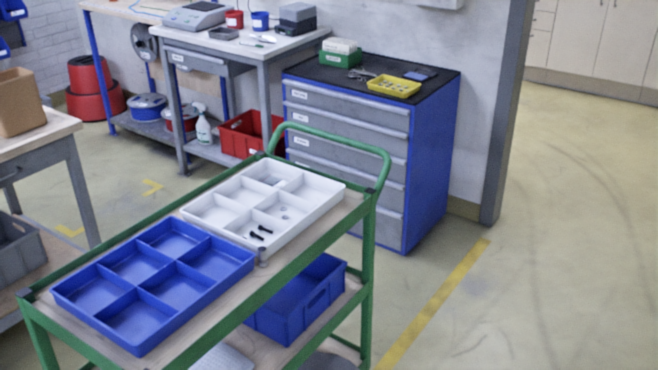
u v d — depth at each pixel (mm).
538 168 3587
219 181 1804
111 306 1289
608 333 2409
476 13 2625
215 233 1542
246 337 1683
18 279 2417
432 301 2586
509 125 2789
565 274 2731
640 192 3336
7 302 2298
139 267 1450
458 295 2618
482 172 2961
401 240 2827
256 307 1358
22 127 2111
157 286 1388
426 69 2816
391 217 2800
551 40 4533
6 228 2588
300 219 1547
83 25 4445
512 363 2281
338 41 2879
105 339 1249
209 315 1307
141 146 3908
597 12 4259
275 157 1894
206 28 3090
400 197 2714
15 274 2400
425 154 2700
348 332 2433
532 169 3577
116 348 1226
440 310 2537
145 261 1470
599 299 2584
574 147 3817
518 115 4254
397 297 2612
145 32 3761
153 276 1370
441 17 2731
